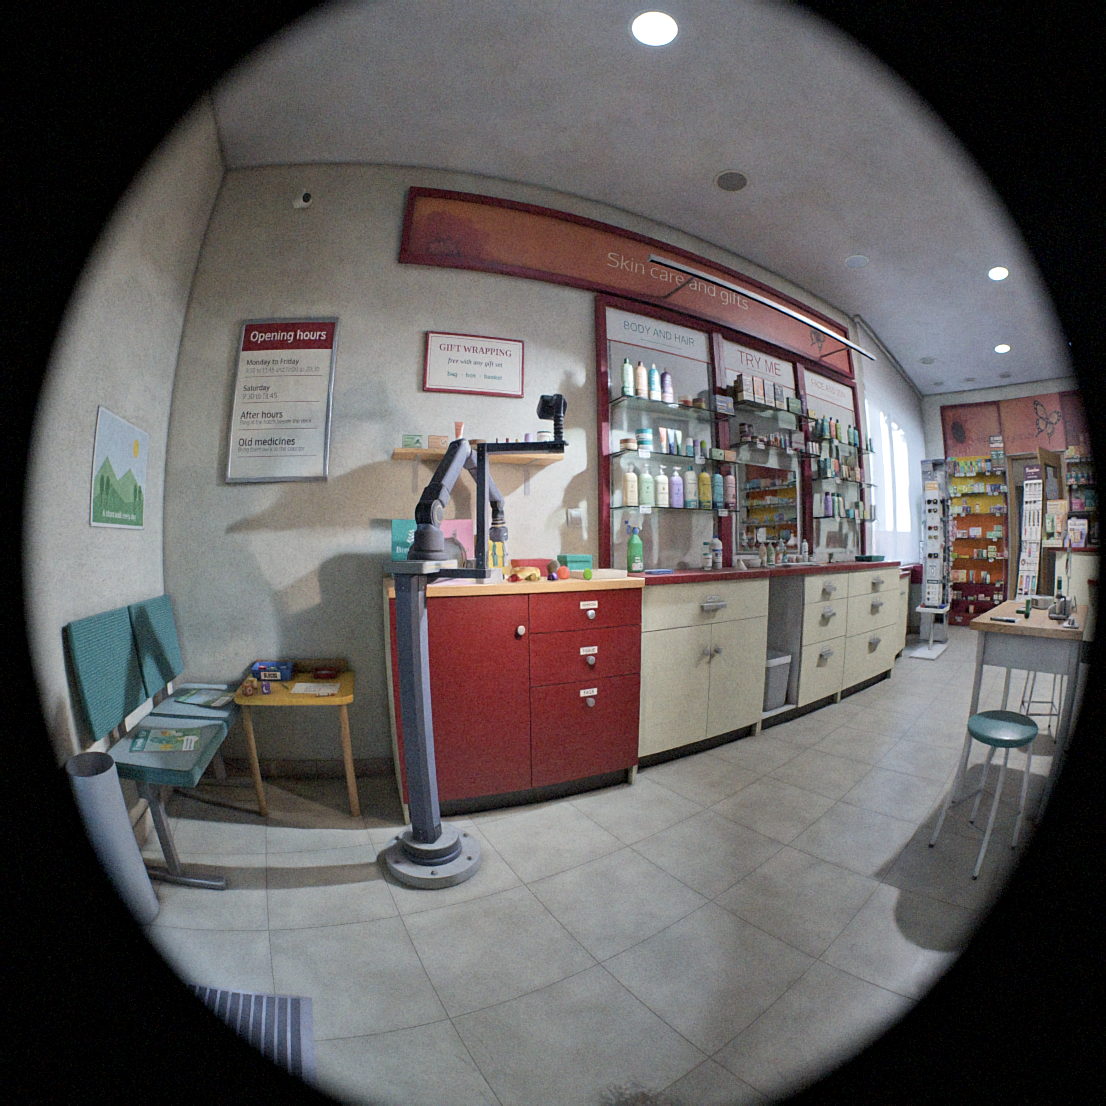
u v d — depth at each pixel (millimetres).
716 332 2969
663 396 2619
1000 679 2678
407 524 2131
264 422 1973
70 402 842
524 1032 804
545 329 2555
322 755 2094
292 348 2014
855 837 1450
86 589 1015
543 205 2541
